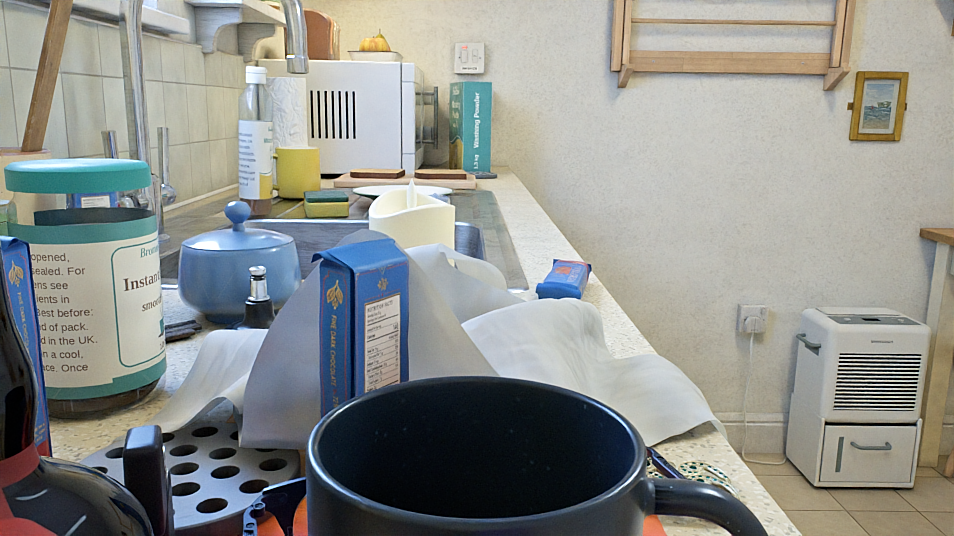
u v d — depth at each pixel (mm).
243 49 1597
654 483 189
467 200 1424
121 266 398
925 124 2237
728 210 2275
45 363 395
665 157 2239
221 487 313
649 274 2309
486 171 1927
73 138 909
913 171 2264
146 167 414
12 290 310
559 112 2206
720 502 185
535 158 2230
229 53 1504
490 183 1713
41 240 381
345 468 206
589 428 212
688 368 2372
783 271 2316
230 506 299
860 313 2185
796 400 2294
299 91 1565
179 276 579
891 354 2101
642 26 2163
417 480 229
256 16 1469
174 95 1223
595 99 2201
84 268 387
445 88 2185
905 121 2234
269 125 1149
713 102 2210
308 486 175
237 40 1592
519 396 227
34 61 826
